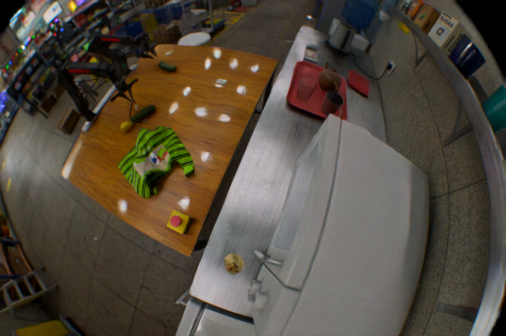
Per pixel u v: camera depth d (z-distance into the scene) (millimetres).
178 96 816
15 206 1340
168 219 656
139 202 671
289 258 276
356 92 694
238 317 510
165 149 709
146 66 908
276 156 583
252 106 797
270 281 324
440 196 280
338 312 221
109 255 1302
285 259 295
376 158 294
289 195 488
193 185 693
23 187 1442
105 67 496
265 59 909
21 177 1491
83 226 1358
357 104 669
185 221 603
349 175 282
